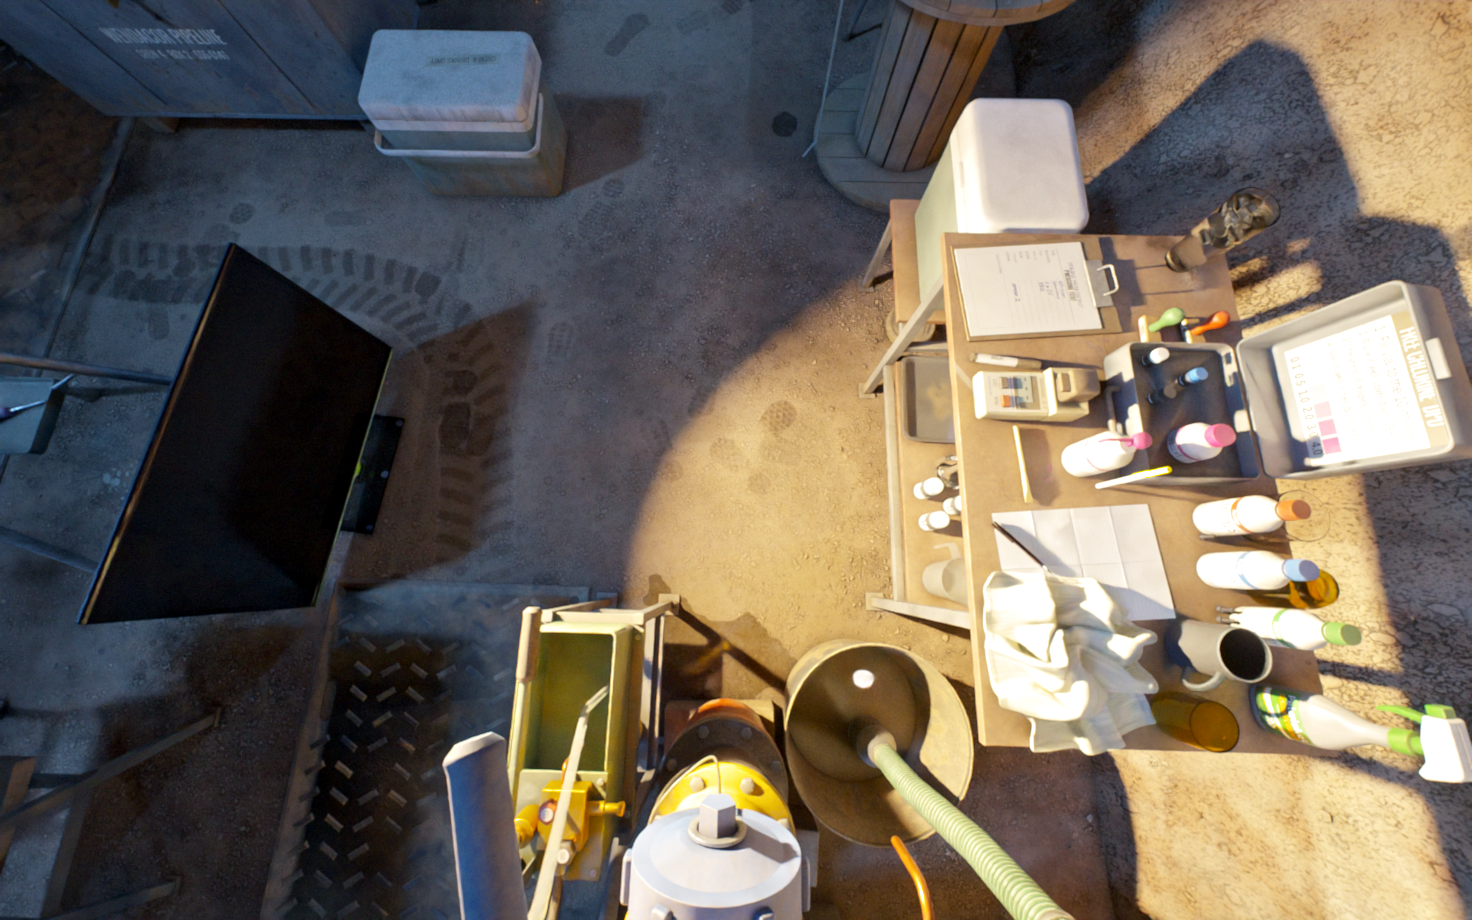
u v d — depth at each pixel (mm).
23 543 1309
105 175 1938
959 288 956
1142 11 1650
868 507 1633
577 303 1808
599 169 1938
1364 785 1034
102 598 1007
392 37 1601
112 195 1922
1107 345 933
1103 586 833
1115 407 889
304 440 1422
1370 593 1065
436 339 1777
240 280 1198
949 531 1344
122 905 1272
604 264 1843
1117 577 836
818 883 1395
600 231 1875
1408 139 1113
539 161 1741
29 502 1651
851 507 1633
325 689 1516
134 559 1053
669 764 1052
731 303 1804
